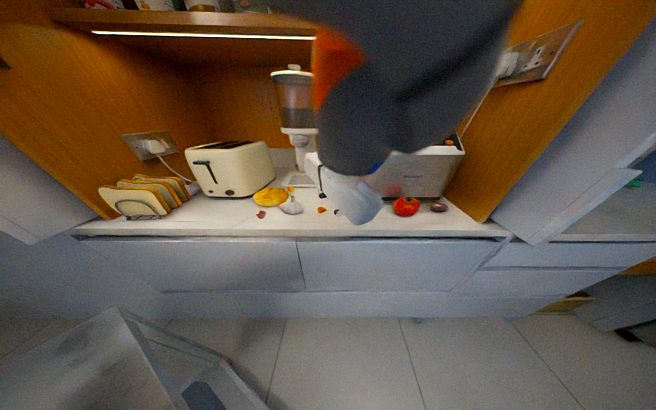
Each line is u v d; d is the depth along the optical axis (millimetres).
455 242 461
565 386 719
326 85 149
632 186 722
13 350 796
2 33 287
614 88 261
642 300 777
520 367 772
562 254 502
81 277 563
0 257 484
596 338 879
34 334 856
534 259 518
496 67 104
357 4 59
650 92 231
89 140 391
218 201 537
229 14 335
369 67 123
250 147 531
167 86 569
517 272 570
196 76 653
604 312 885
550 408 664
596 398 689
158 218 437
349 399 676
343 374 741
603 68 245
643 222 466
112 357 296
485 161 430
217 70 642
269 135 799
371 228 421
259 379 723
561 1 288
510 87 371
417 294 678
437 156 437
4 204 316
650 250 493
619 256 512
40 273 544
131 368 283
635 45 243
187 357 546
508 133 374
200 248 466
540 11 318
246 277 574
